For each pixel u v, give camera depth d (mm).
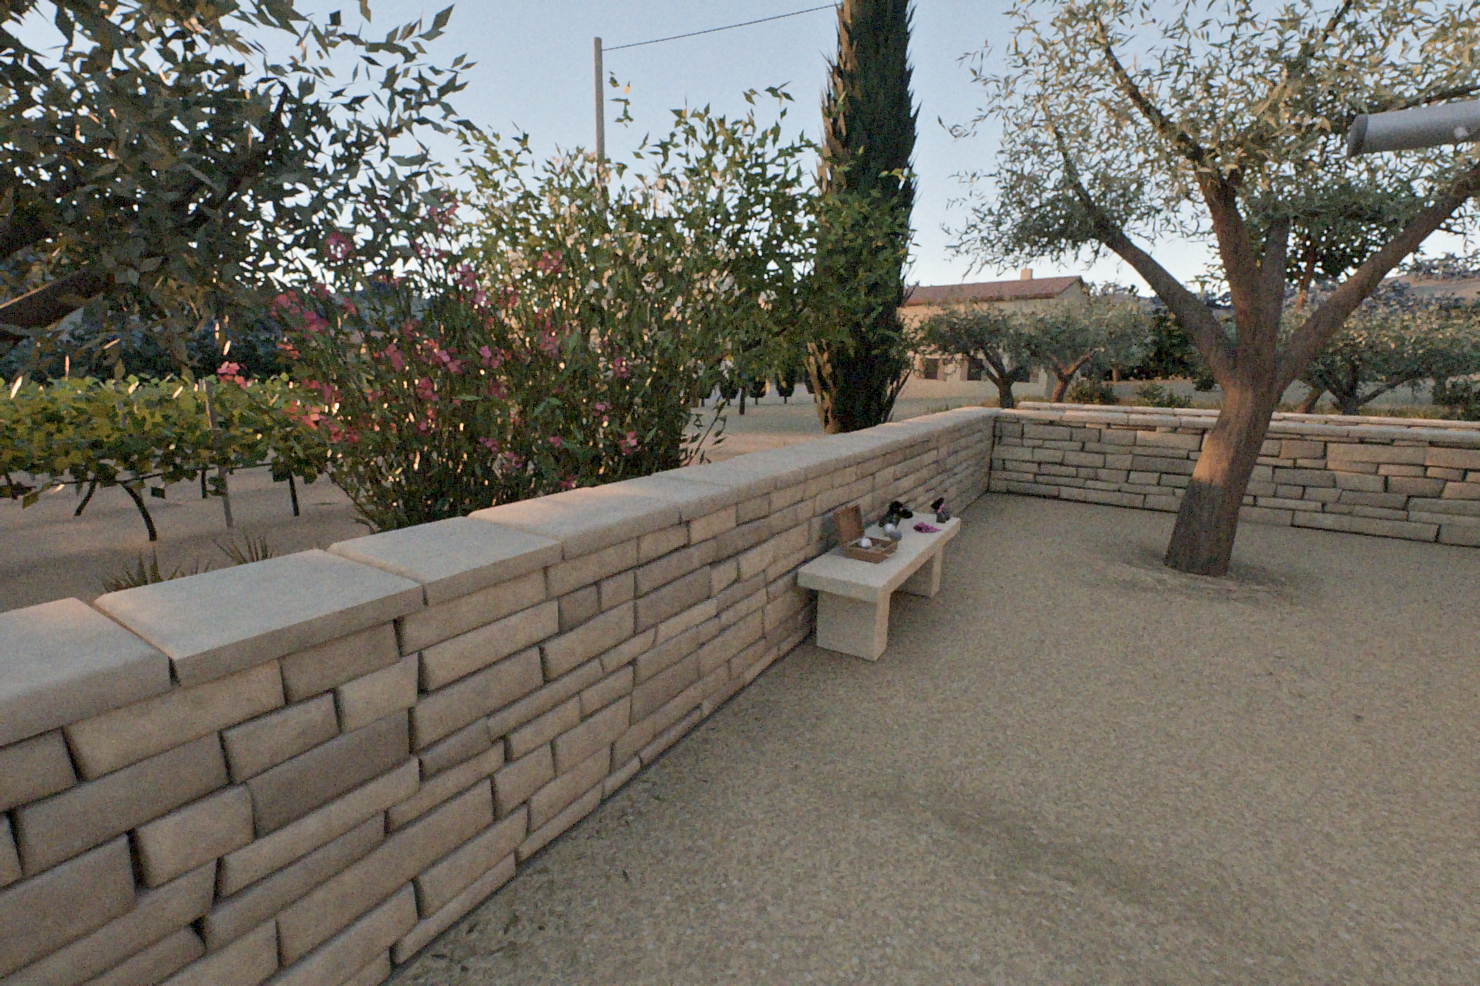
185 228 3122
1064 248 5227
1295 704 2769
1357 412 13735
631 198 6044
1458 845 1951
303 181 3040
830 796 2126
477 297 3262
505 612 1629
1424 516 5479
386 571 1488
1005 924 1649
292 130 3103
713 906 1688
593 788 2029
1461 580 4488
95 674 966
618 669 2089
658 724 2275
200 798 1133
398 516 3588
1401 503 5540
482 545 1647
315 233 3557
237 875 1170
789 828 1976
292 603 1249
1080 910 1693
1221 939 1616
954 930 1629
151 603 1235
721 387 42801
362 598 1295
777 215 5933
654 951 1556
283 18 2410
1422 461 5427
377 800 1386
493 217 6133
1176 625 3606
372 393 3840
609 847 1886
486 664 1602
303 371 2762
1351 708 2744
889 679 2927
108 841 1026
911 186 8834
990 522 5931
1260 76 3248
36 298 3112
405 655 1419
